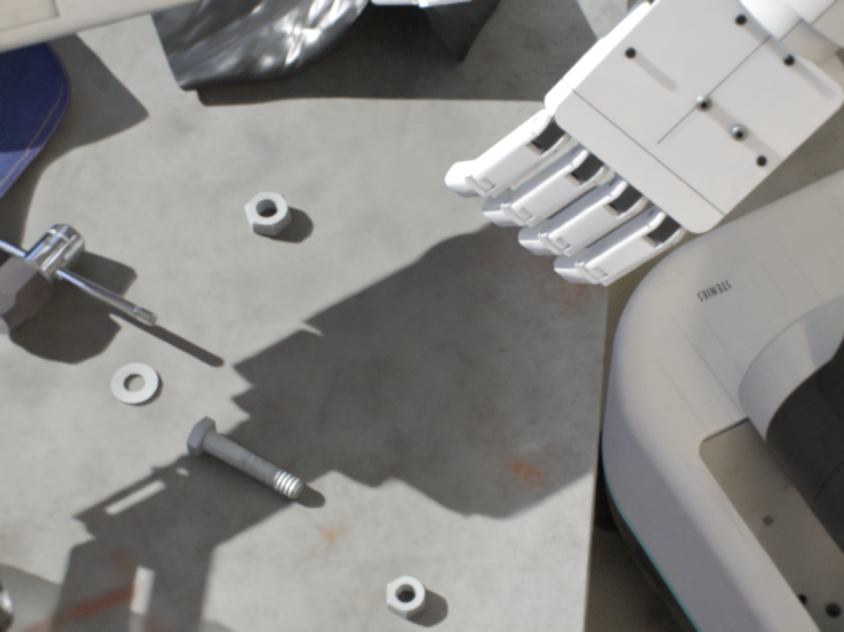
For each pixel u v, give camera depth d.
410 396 1.024
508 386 1.025
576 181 0.852
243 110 1.116
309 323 1.047
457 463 1.004
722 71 0.807
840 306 1.427
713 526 1.496
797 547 1.656
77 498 1.000
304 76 1.126
